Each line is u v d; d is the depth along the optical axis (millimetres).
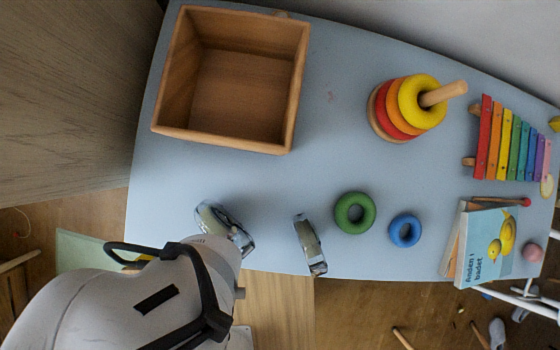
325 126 347
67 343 74
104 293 96
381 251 358
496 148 346
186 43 256
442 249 368
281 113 333
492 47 316
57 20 172
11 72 141
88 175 271
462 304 959
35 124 178
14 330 72
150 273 122
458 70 365
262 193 342
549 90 367
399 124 298
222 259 166
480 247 338
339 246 352
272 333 442
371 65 351
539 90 383
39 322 77
